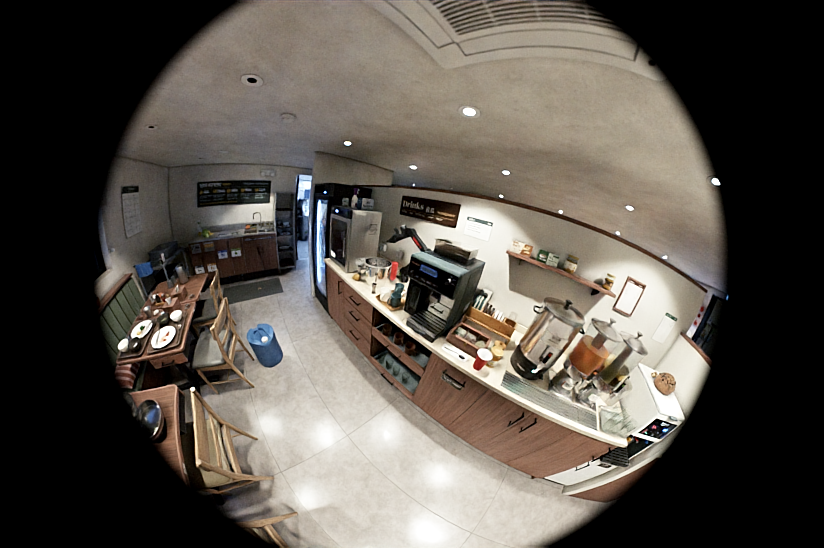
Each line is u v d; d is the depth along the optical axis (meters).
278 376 1.051
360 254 1.504
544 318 0.598
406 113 0.739
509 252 0.935
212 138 0.613
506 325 0.848
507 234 1.035
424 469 0.620
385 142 1.281
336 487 0.390
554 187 1.220
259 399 0.769
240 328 1.321
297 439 0.625
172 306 0.439
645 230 0.715
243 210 2.127
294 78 0.352
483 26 0.124
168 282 0.564
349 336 1.645
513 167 1.181
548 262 0.802
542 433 0.434
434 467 0.636
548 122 0.443
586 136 0.376
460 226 1.266
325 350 1.531
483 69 0.303
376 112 0.750
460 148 1.134
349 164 2.014
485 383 0.638
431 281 0.863
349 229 1.320
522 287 1.011
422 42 0.221
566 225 0.758
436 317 1.021
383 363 1.427
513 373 0.683
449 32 0.170
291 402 0.885
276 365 1.145
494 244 1.110
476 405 0.707
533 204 2.414
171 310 0.431
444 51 0.247
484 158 1.206
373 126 0.956
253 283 2.182
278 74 0.293
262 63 0.194
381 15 0.128
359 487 0.431
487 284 1.188
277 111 0.596
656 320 0.314
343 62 0.321
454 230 1.306
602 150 0.381
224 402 0.556
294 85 0.401
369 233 1.494
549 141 0.583
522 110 0.450
